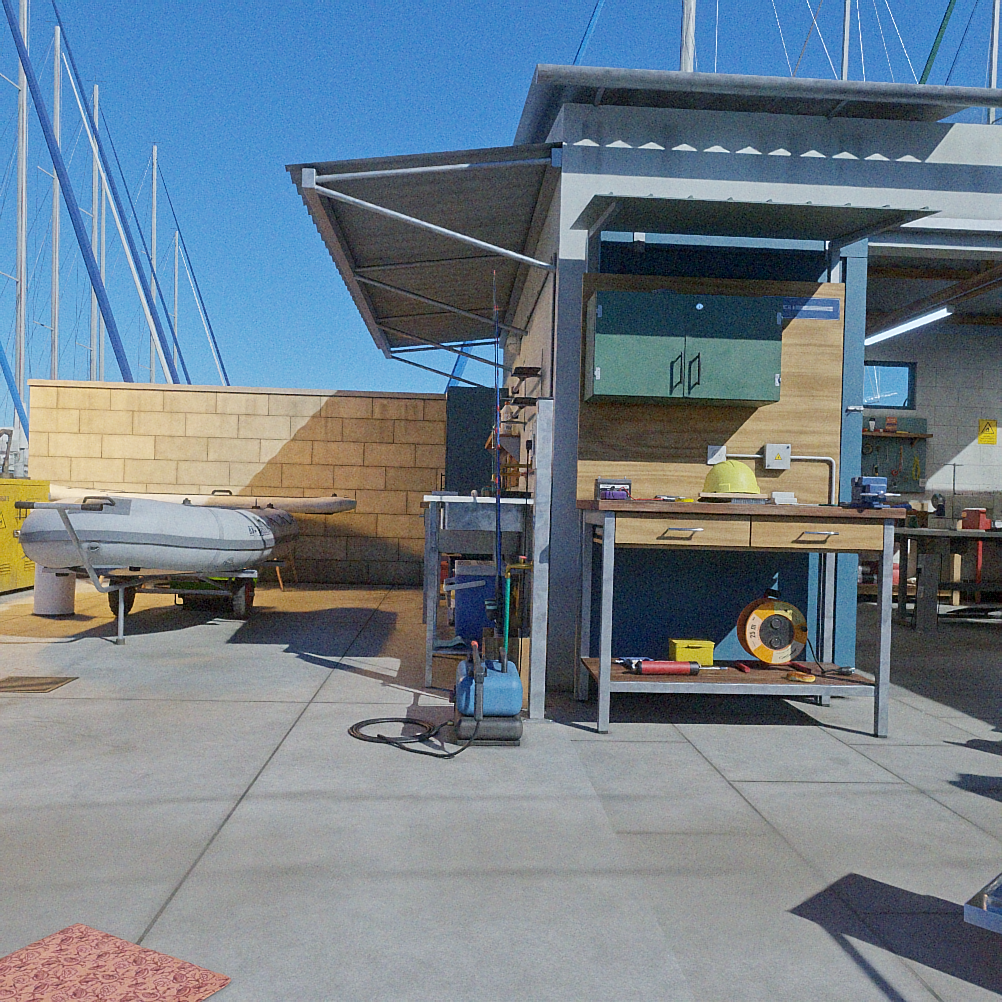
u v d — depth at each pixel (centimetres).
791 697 408.7
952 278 782.0
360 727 331.2
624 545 335.9
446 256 574.1
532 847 222.6
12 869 201.1
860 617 724.1
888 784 282.3
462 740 313.0
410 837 226.8
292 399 876.8
